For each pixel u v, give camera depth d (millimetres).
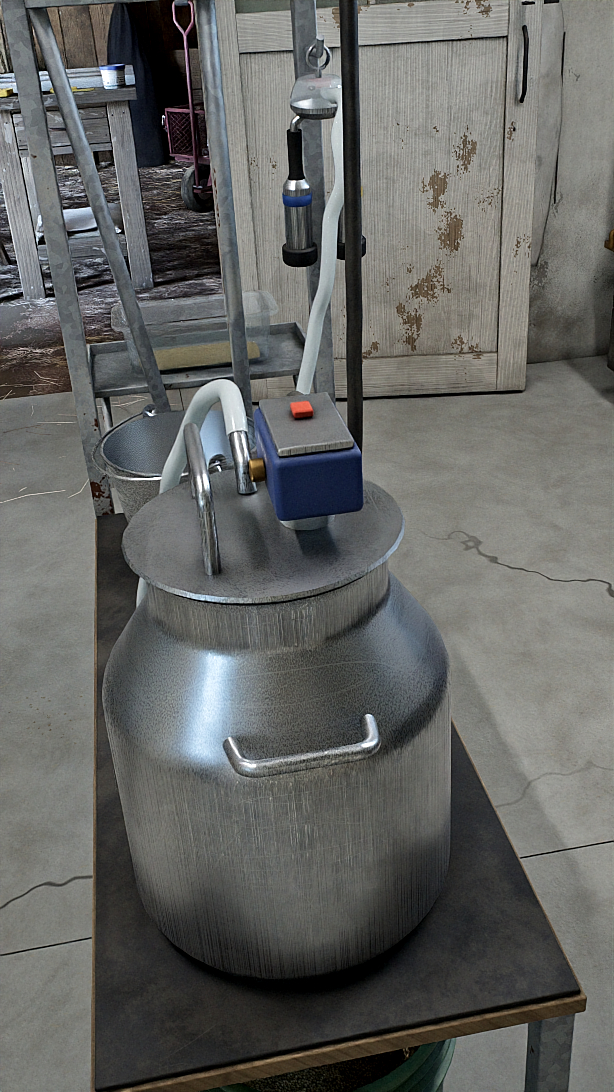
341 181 1231
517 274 2933
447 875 957
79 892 1512
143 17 6973
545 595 2133
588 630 2015
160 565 756
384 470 2701
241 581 730
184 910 838
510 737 1754
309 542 773
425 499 2542
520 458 2716
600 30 2893
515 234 2880
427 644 827
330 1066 1100
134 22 6702
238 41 2668
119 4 6640
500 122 2752
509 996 844
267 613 730
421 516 2466
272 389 3122
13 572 2345
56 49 1329
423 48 2672
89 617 2161
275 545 772
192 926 843
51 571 2339
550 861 1511
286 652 747
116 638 1332
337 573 731
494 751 1725
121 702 803
